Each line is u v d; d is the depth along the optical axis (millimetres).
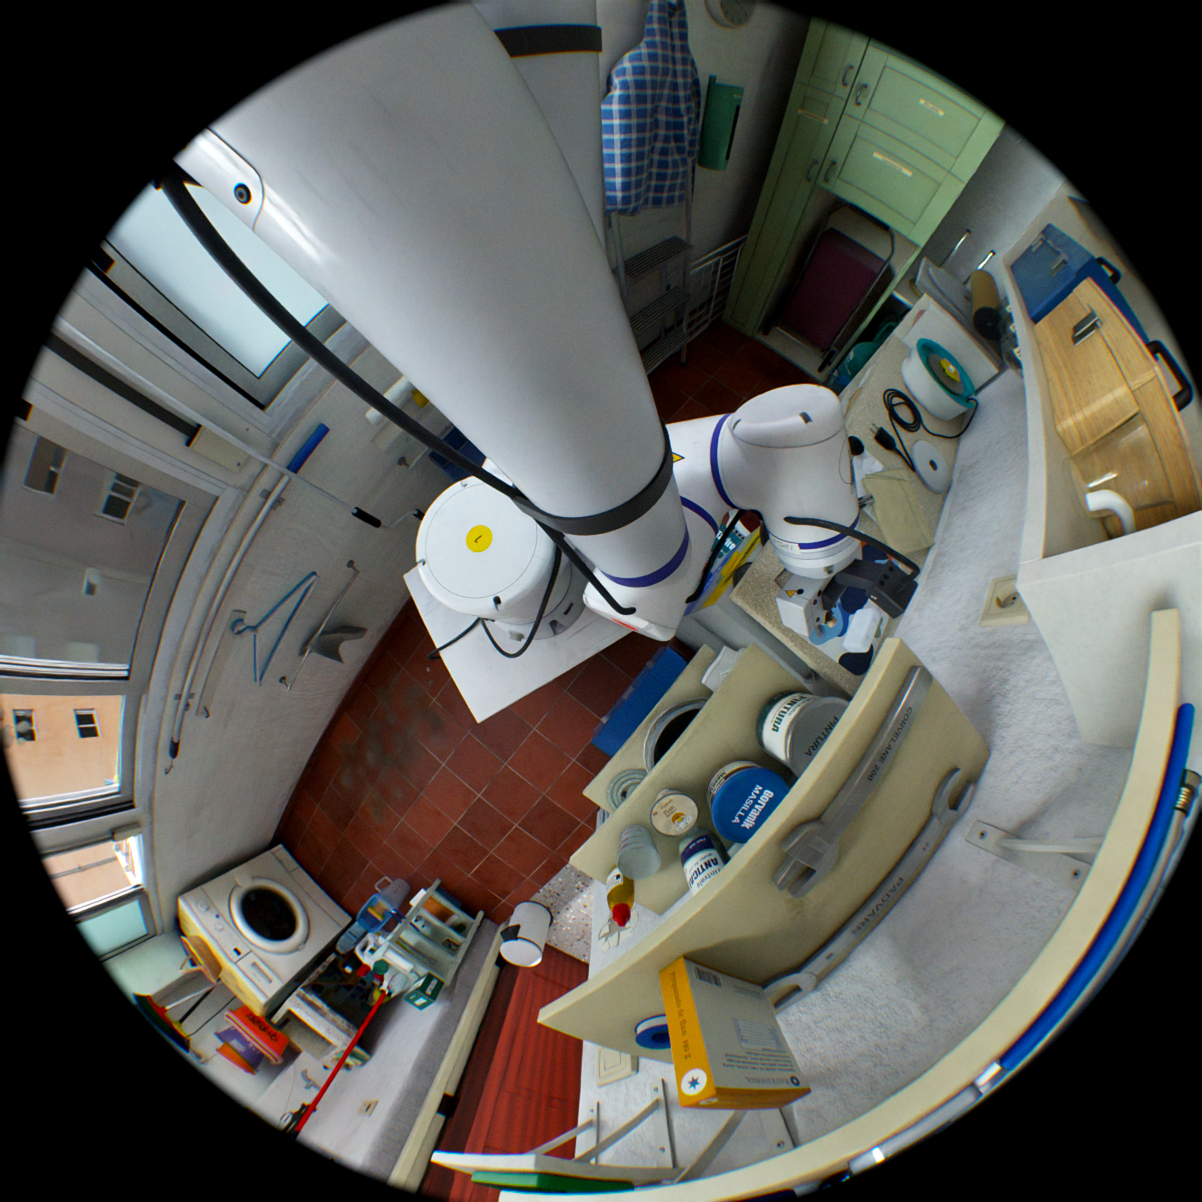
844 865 198
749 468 278
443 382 91
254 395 391
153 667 381
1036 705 178
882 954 157
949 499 510
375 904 1206
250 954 500
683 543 273
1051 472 115
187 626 452
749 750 507
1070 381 94
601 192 128
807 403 226
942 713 211
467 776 1314
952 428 544
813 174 550
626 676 1367
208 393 283
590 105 61
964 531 426
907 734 210
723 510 340
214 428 306
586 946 1205
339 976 1019
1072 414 97
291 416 479
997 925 86
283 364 406
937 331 479
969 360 465
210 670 552
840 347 1542
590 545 218
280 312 58
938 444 536
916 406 548
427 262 52
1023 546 124
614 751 1150
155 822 376
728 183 764
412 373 89
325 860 1233
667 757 507
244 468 445
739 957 188
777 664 523
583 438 127
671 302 1084
